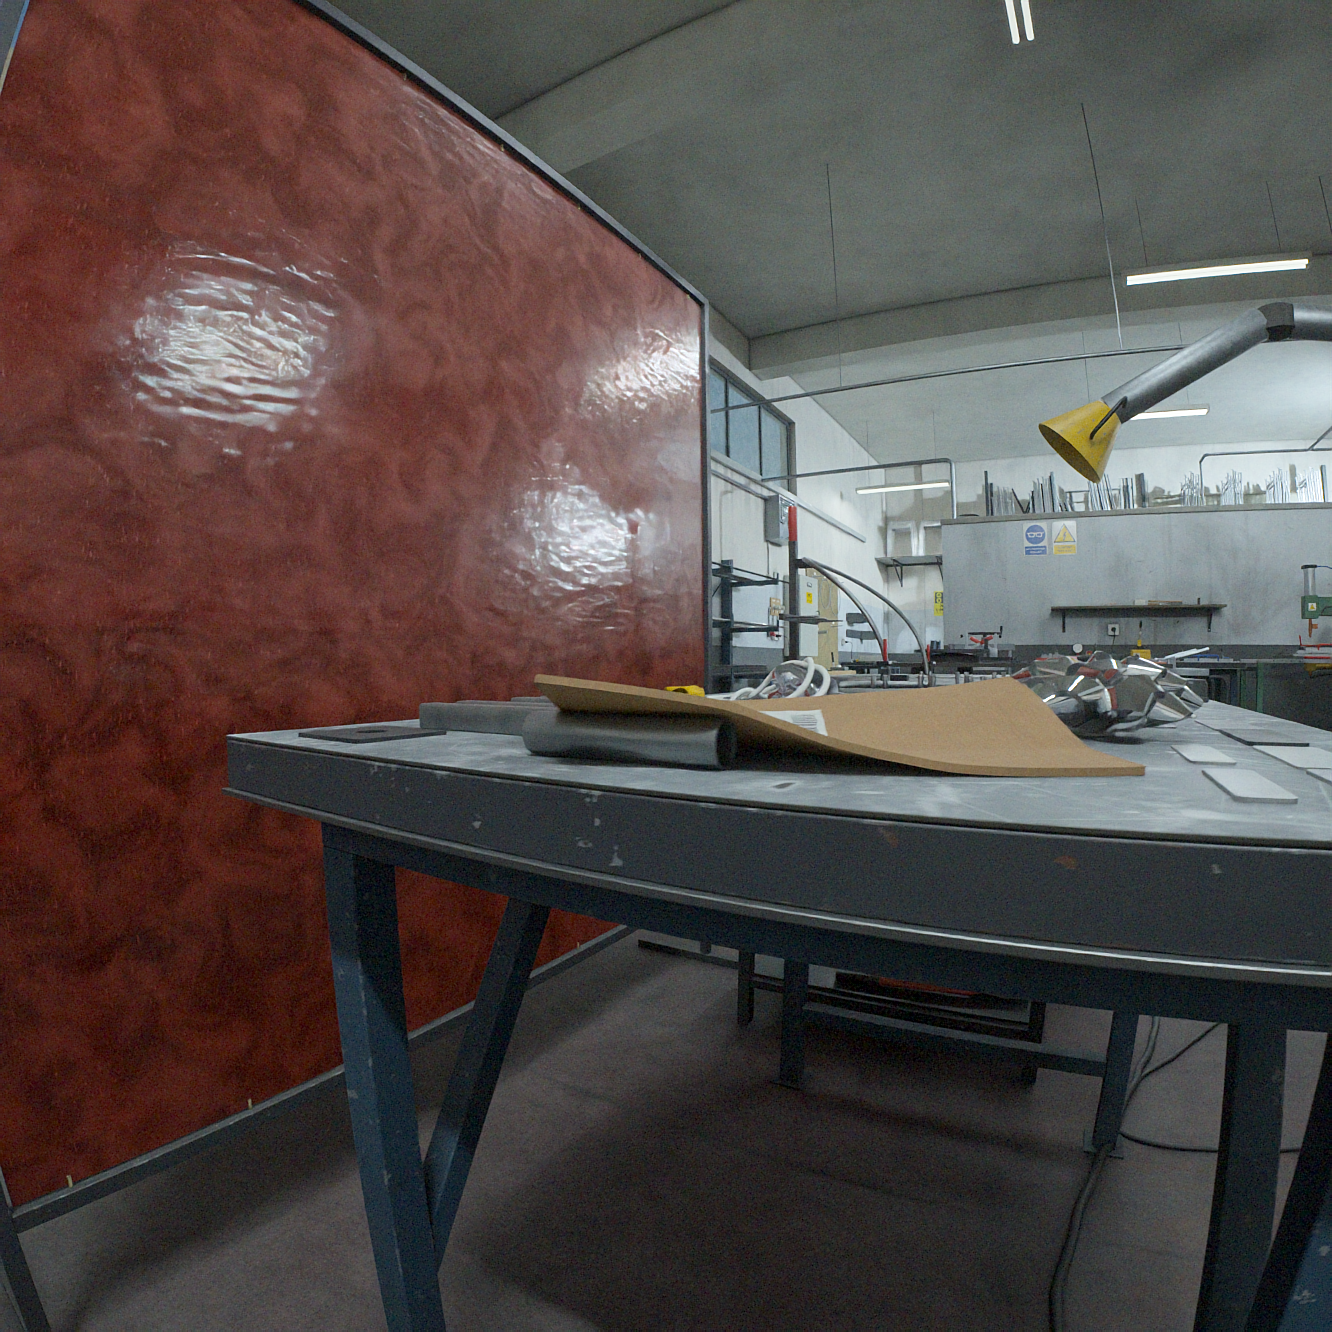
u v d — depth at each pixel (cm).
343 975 50.3
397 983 52.0
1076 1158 101.5
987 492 987.2
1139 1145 101.7
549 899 38.8
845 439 956.0
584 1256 87.9
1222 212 389.1
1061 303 521.3
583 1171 107.3
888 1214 94.4
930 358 700.7
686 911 34.2
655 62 301.1
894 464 619.0
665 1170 107.8
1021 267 505.6
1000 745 37.4
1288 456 823.8
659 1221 95.5
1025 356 674.4
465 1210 96.3
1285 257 343.7
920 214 449.6
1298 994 20.4
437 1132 58.3
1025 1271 79.2
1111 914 20.1
